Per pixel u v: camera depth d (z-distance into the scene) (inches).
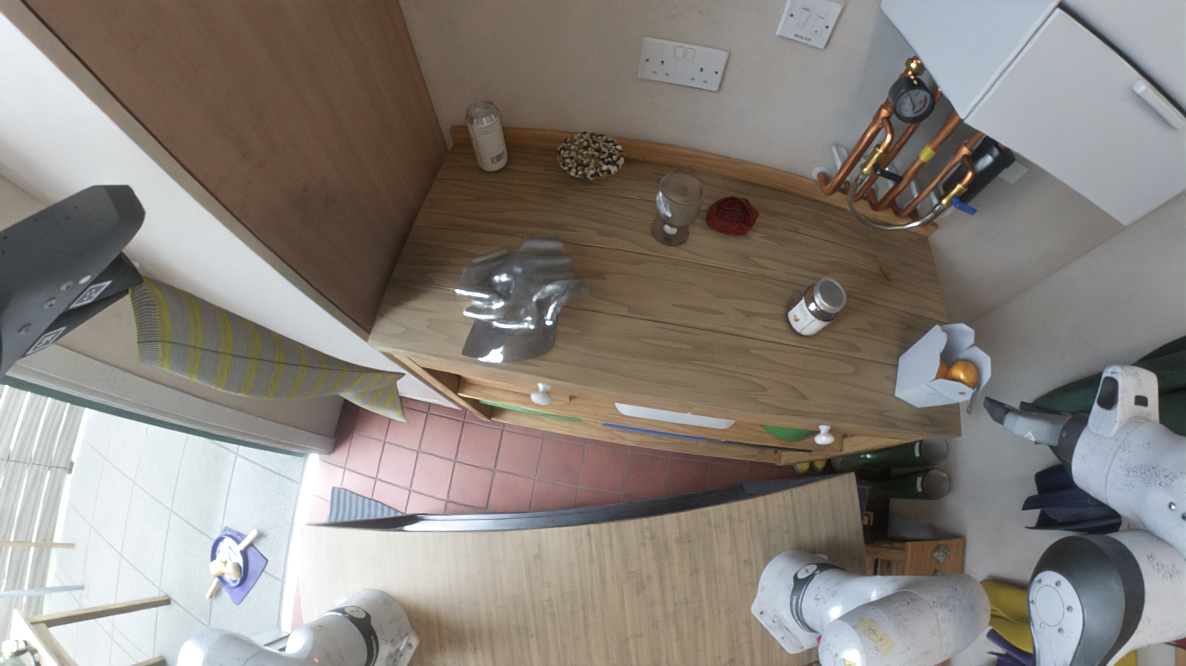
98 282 3.75
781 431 36.94
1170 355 11.61
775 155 27.62
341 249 21.94
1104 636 3.58
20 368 11.03
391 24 19.41
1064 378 23.95
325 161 18.35
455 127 30.18
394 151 25.02
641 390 24.03
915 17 11.24
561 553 25.55
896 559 35.20
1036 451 26.16
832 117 22.58
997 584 24.64
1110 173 7.66
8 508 30.12
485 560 25.25
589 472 54.35
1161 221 12.97
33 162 7.77
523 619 23.71
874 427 23.08
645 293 26.35
